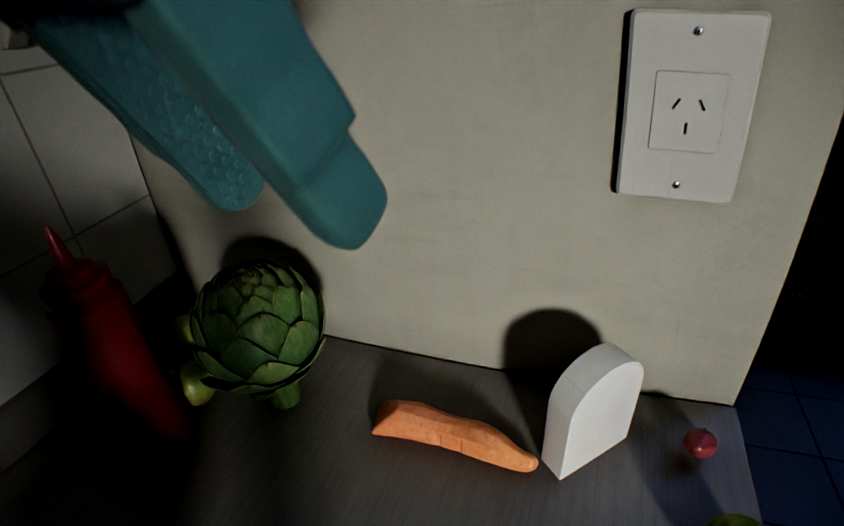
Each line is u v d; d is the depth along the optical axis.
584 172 0.297
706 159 0.256
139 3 0.056
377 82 0.315
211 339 0.307
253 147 0.081
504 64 0.280
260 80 0.073
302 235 0.414
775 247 0.274
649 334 0.341
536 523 0.282
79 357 0.275
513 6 0.260
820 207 1.181
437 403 0.382
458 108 0.305
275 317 0.310
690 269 0.303
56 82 0.349
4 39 0.302
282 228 0.418
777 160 0.248
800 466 1.139
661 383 0.360
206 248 0.475
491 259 0.357
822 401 1.315
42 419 0.358
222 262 0.477
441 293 0.391
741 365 0.325
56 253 0.260
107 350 0.280
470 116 0.305
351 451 0.344
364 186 0.106
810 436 1.215
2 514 0.299
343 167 0.100
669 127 0.254
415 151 0.332
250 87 0.072
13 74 0.318
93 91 0.099
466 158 0.321
